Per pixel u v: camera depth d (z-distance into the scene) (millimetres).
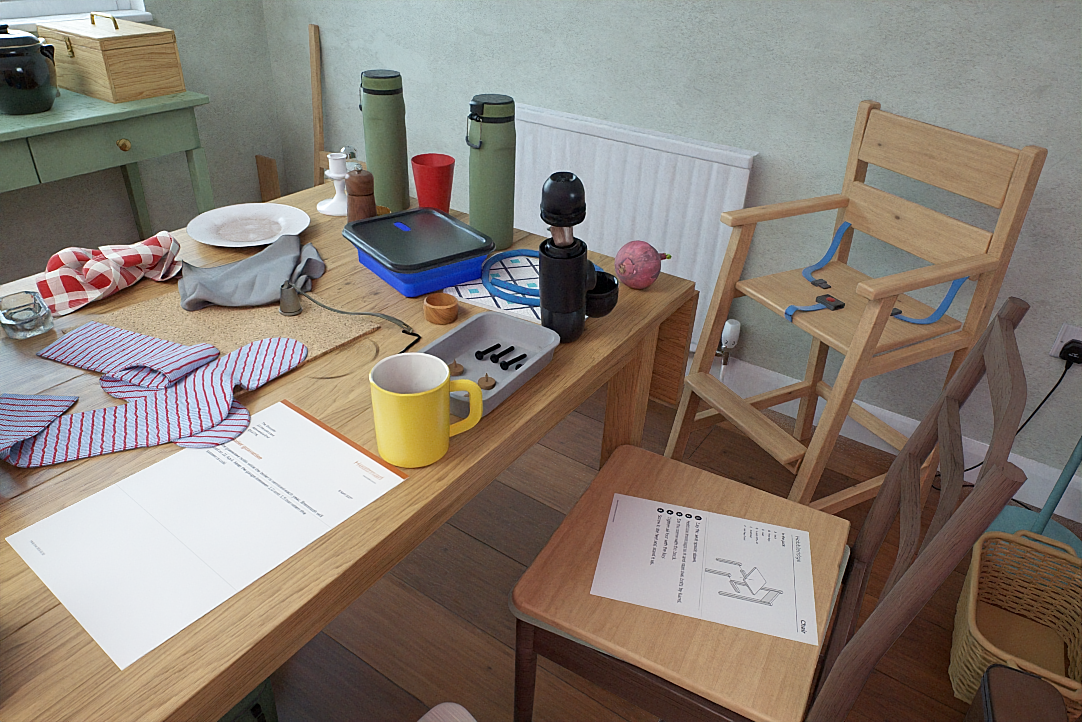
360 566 675
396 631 1495
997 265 1419
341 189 1388
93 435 795
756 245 2055
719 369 2271
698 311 2150
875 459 2043
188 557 661
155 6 2437
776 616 986
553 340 958
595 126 2088
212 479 749
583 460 1983
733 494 1191
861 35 1704
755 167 1967
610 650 941
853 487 1640
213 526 694
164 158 2631
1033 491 1894
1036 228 1667
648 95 2052
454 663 1439
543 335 976
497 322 1009
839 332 1467
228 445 796
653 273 1135
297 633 712
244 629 600
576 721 1348
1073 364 1737
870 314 1330
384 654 1449
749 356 2211
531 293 1116
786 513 1159
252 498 728
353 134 2763
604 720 1352
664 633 956
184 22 2533
